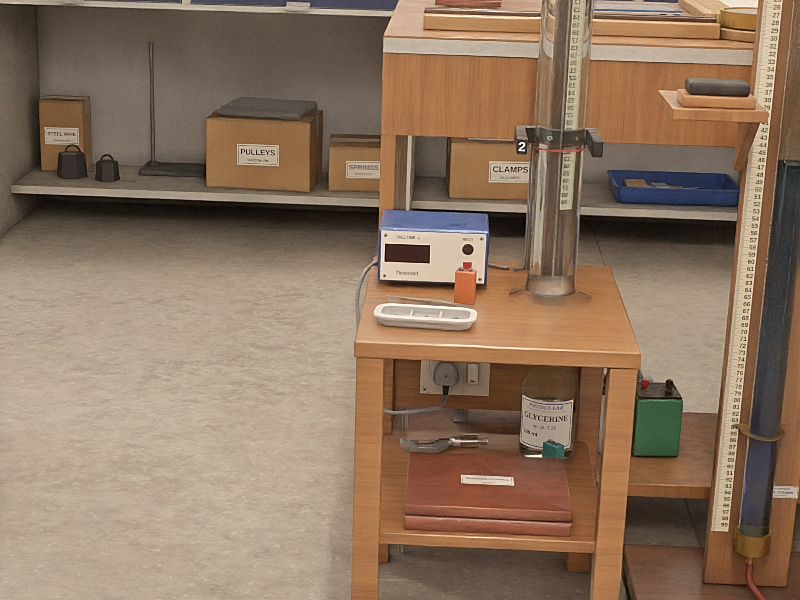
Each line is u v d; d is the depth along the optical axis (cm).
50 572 224.6
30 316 344.9
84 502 248.7
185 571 226.2
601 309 198.0
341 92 444.2
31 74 437.0
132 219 436.6
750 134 190.6
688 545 239.9
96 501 249.3
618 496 187.0
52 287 367.8
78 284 371.0
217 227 430.4
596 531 189.7
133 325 340.7
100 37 442.5
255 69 443.3
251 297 364.6
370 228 434.6
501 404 225.1
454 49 214.7
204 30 440.6
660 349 335.3
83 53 444.1
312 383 307.3
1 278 374.0
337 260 399.8
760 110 184.5
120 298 360.6
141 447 272.1
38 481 256.3
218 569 227.1
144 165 443.9
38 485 254.8
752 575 211.8
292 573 226.6
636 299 372.8
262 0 375.0
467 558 233.1
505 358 182.0
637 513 251.0
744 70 214.0
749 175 198.9
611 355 181.3
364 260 400.6
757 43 194.0
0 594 217.6
